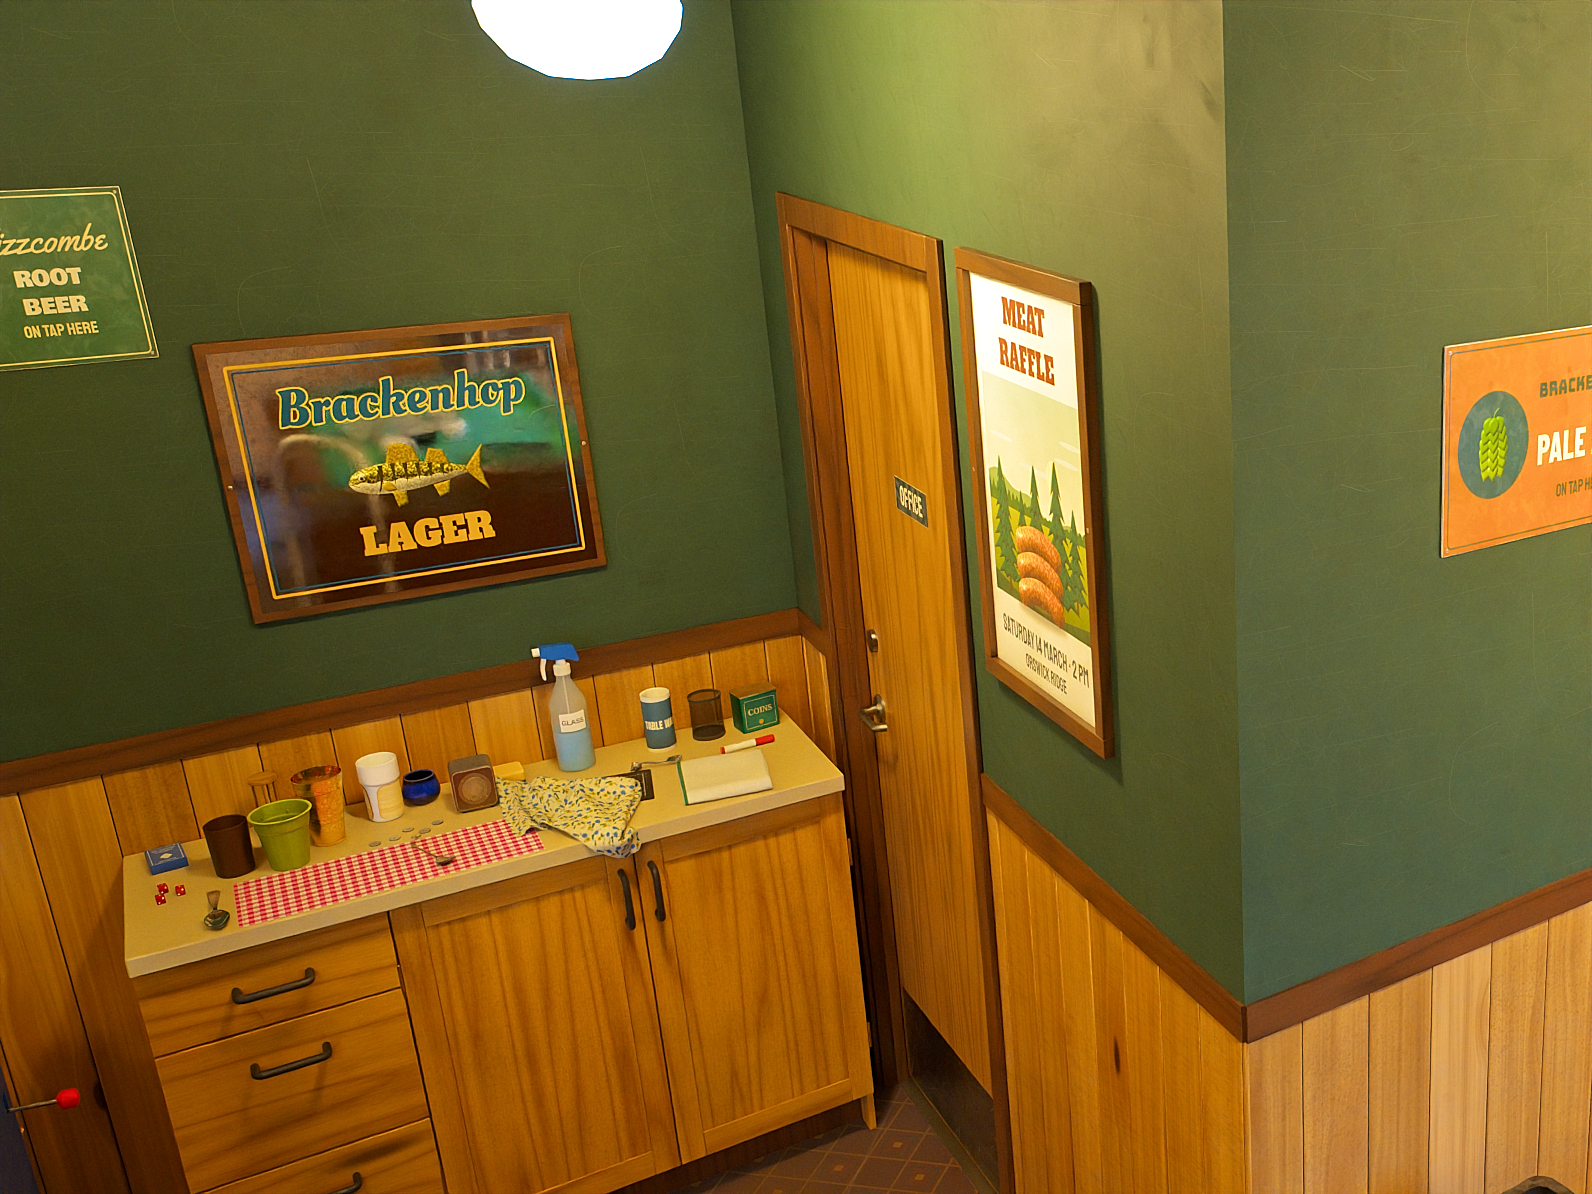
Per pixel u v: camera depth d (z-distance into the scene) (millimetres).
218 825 3496
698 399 4060
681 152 3891
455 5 3539
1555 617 2856
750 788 3887
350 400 3592
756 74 3810
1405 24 2344
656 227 3900
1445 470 2605
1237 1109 2736
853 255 3707
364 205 3532
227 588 3559
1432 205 2458
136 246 3313
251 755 3668
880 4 3118
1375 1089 2885
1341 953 2747
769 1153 4263
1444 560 2659
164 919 3323
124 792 3539
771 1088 4140
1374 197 2389
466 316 3704
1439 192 2459
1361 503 2522
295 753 3720
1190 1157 2930
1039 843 3226
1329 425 2446
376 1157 3589
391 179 3550
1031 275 2741
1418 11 2352
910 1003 4427
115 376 3346
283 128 3411
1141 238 2454
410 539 3733
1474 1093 3055
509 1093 3737
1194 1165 2922
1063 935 3233
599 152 3784
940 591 3648
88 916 3558
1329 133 2313
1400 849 2769
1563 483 2776
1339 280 2389
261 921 3320
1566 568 2841
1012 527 3044
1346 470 2487
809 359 3893
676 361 4005
